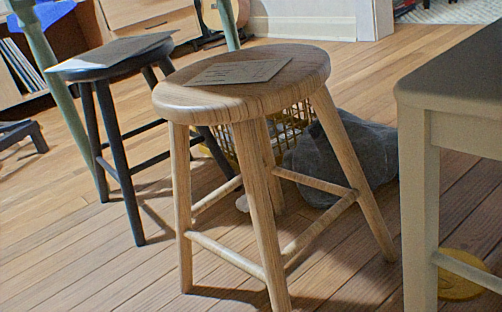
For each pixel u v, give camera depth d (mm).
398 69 1796
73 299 958
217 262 964
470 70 467
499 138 423
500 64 464
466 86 433
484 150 441
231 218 1103
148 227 1149
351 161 742
